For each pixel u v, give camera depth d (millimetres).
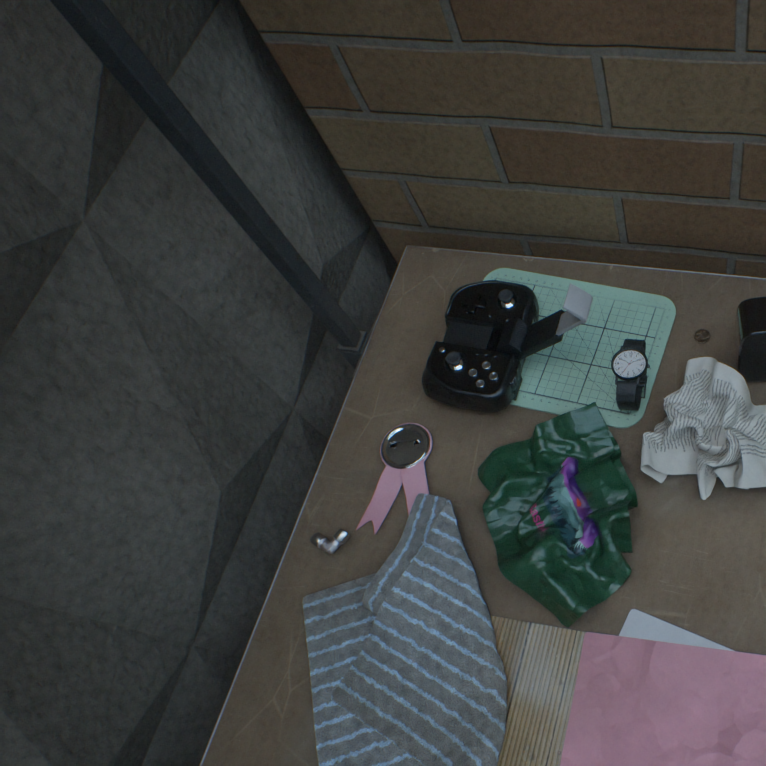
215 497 683
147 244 601
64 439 548
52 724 561
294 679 642
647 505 677
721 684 604
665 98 620
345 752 608
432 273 814
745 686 601
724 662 611
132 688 643
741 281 770
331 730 617
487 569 667
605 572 641
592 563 648
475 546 677
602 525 620
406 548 674
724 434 673
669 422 674
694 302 765
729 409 679
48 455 538
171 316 637
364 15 601
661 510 674
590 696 609
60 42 494
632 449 702
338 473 722
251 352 742
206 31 633
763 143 644
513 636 637
